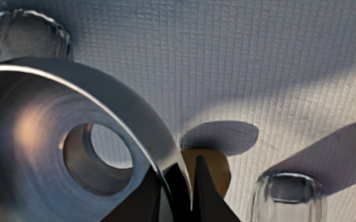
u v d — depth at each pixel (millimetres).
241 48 406
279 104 447
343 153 485
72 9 398
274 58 409
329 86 423
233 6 377
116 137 511
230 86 438
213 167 478
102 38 416
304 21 378
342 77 414
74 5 395
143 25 401
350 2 360
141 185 240
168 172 248
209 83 439
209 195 237
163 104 466
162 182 240
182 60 423
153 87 451
